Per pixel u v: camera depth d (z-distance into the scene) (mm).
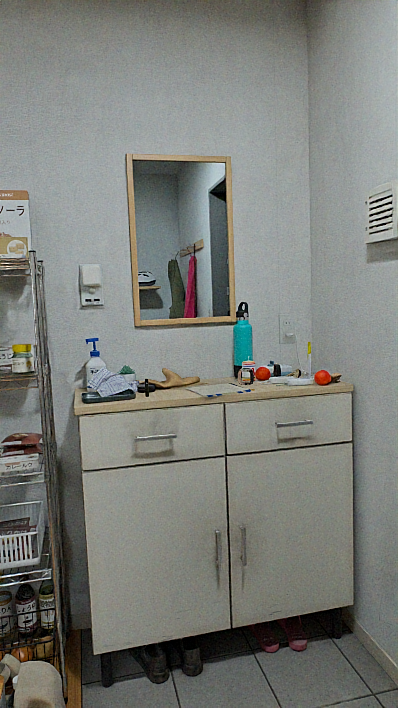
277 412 1656
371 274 1624
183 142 1878
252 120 1931
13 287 1786
